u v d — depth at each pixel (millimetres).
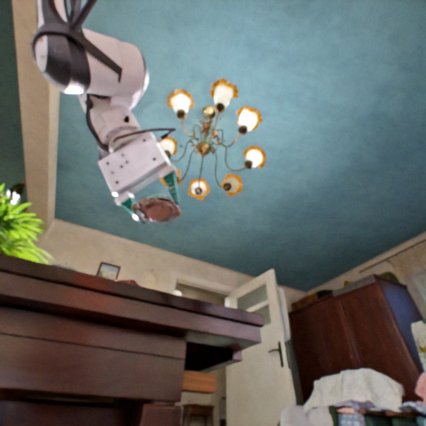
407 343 2364
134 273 3129
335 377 2198
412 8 1463
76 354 292
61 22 361
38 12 386
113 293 316
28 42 1502
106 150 485
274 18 1516
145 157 459
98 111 471
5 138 2206
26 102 1782
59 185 2619
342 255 3479
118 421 349
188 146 2215
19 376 258
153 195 432
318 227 3026
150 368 319
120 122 463
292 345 3625
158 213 445
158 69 1749
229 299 3643
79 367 286
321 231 3083
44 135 1981
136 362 315
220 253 3528
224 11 1497
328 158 2269
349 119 1985
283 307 2786
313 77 1760
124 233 3231
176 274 3392
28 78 1658
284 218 2917
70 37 361
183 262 3578
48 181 2356
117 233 3235
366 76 1745
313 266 3727
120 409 357
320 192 2589
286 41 1603
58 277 297
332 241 3235
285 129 2066
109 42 410
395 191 2550
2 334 271
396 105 1891
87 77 395
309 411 1902
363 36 1571
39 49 365
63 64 367
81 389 275
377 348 2556
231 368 3042
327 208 2769
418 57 1649
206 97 1886
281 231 3106
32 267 290
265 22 1532
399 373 2319
